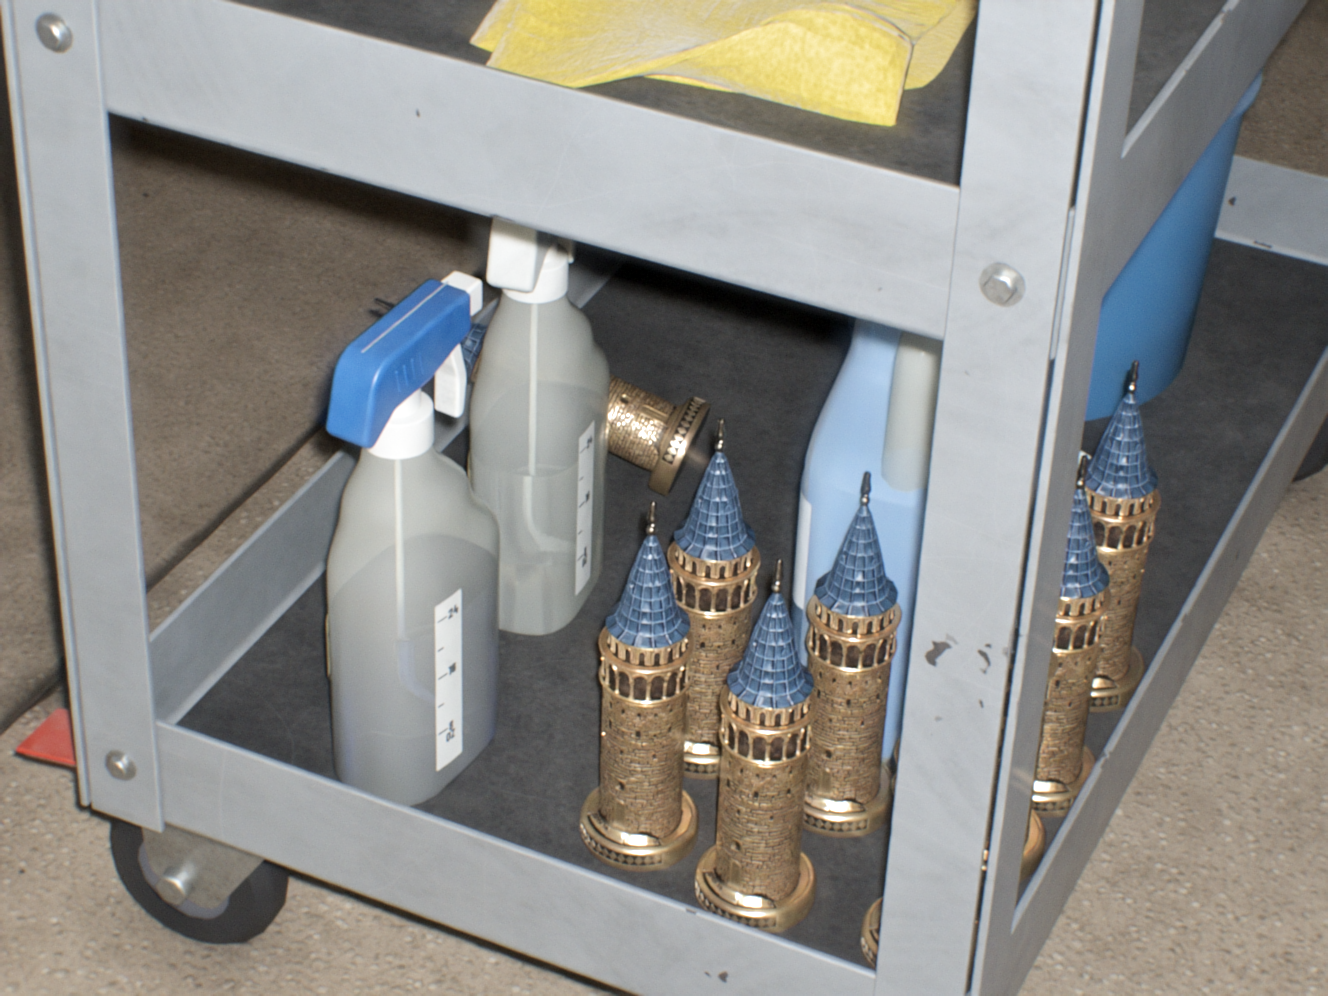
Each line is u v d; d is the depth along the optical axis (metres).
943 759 1.188
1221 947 1.577
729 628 1.423
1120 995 1.545
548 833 1.428
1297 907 1.605
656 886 1.400
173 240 2.139
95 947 1.546
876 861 1.420
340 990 1.527
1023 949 1.337
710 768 1.460
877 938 1.357
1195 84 1.159
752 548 1.426
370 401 1.303
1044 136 1.021
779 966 1.297
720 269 1.116
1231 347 1.814
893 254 1.078
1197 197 1.678
